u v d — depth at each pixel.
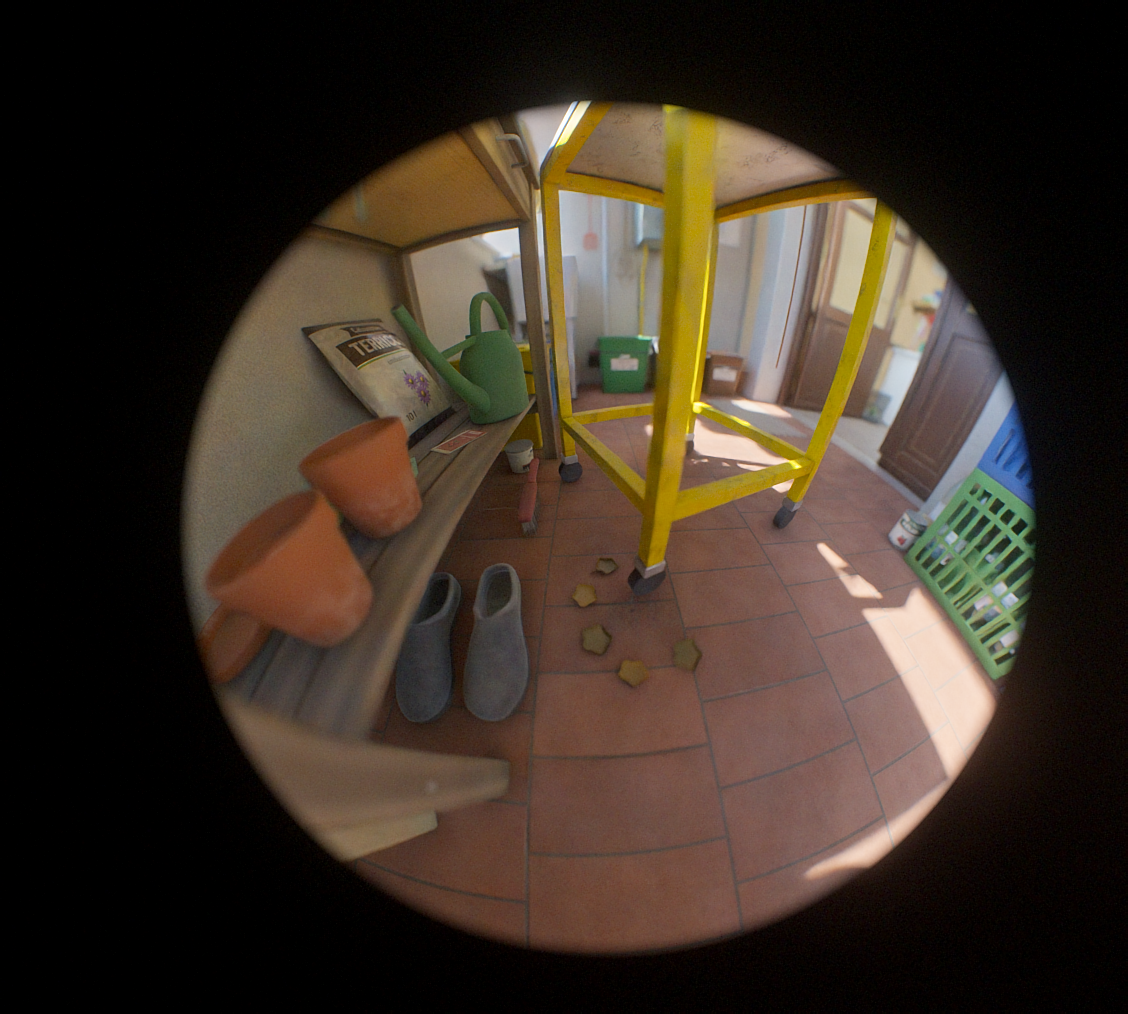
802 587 0.468
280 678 0.122
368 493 0.216
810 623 0.405
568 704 0.330
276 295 0.181
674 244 0.144
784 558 0.531
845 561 0.513
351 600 0.163
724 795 0.228
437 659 0.326
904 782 0.172
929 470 0.672
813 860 0.142
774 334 1.328
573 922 0.121
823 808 0.187
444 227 0.347
